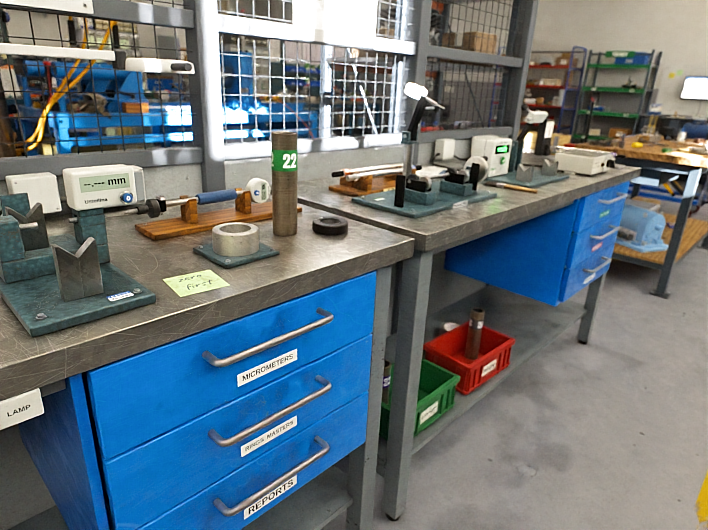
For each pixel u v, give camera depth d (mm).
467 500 1463
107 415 612
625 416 1879
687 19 6755
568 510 1444
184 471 728
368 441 1140
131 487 668
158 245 883
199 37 1160
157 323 622
